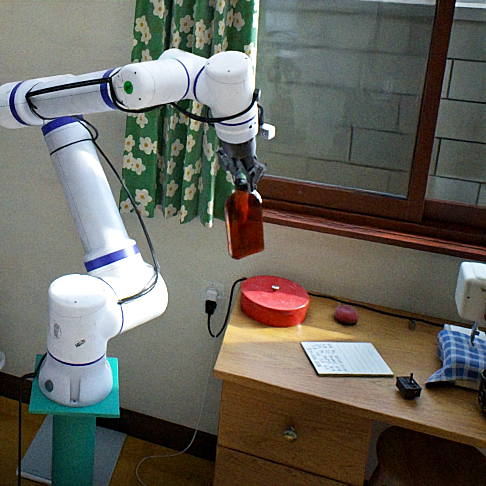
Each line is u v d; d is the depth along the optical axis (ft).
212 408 7.730
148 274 6.291
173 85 5.004
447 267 6.468
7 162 8.076
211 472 7.700
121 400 8.170
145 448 8.024
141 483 7.529
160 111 7.026
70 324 5.731
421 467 5.936
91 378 5.866
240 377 5.676
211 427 7.785
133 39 6.771
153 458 7.879
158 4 6.589
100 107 5.376
